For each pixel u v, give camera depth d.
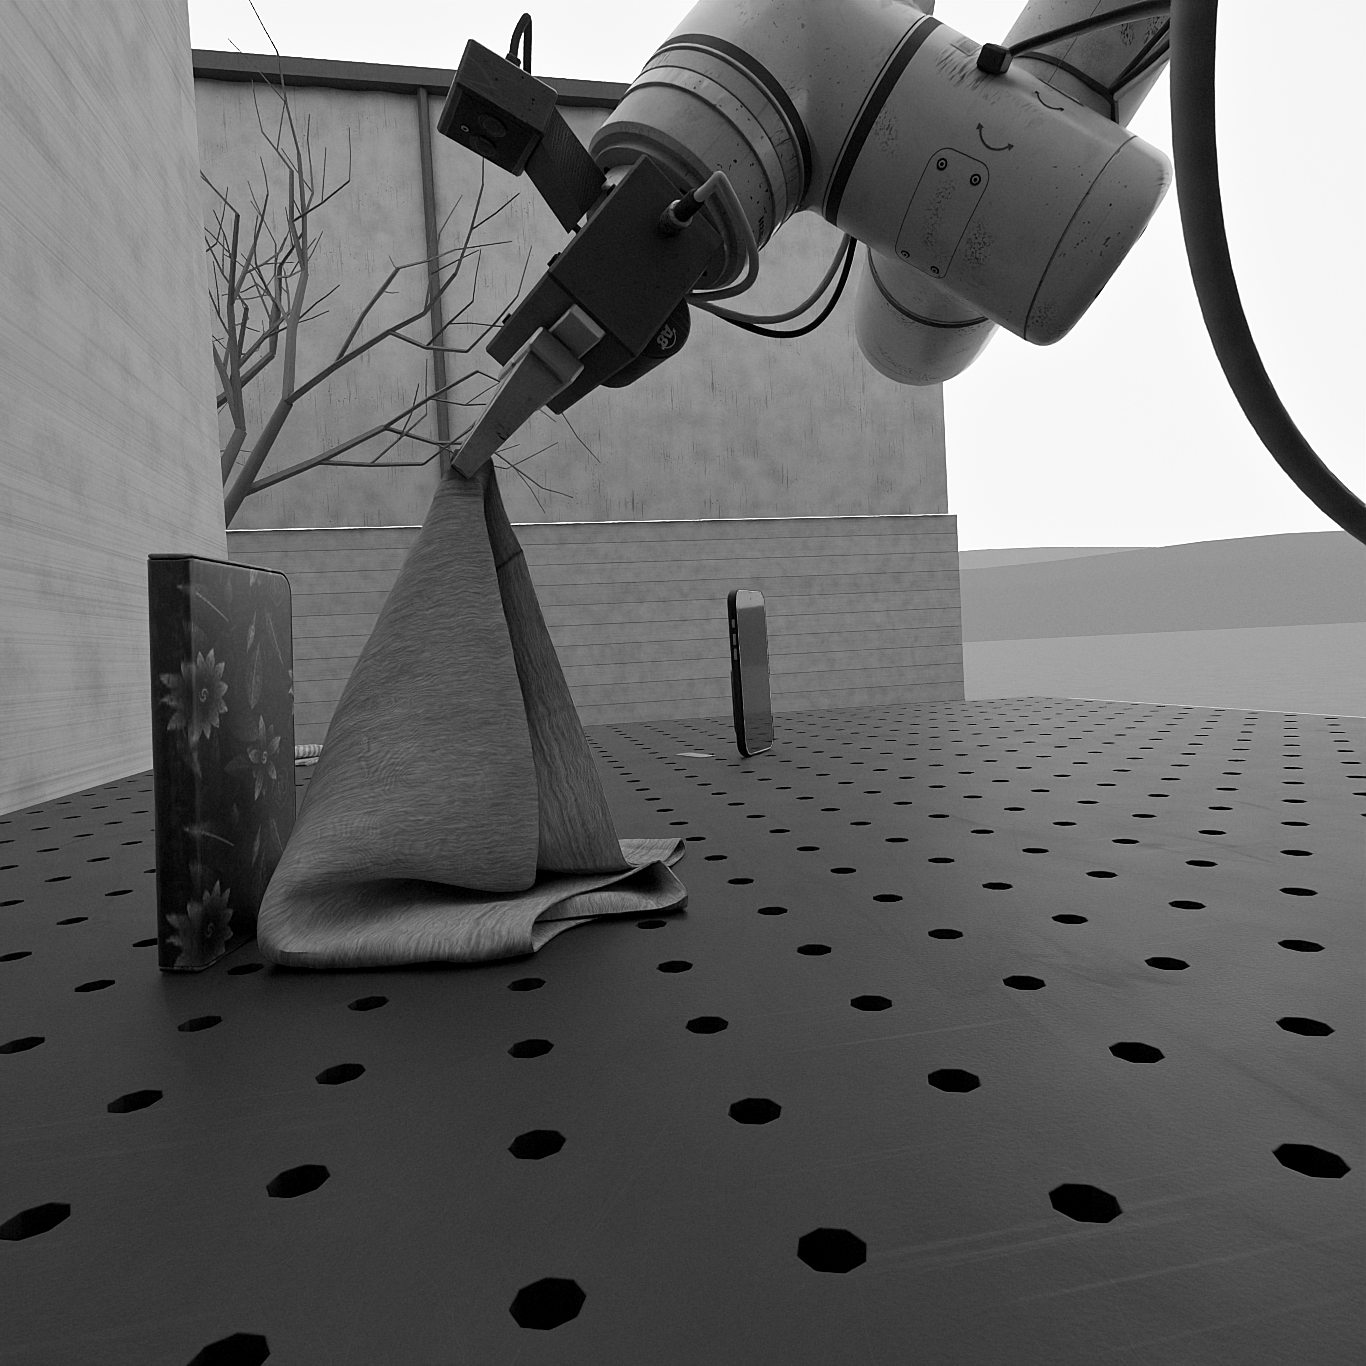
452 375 8.697
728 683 9.401
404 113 8.566
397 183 8.556
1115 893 0.373
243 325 5.666
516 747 0.391
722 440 9.281
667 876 0.393
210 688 0.342
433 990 0.304
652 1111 0.216
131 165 1.803
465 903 0.383
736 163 0.420
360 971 0.327
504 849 0.383
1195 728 0.945
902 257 0.477
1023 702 1.423
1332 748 0.749
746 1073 0.233
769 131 0.425
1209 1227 0.164
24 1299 0.162
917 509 9.767
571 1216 0.177
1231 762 0.704
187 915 0.333
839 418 9.544
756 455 9.353
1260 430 0.144
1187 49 0.110
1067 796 0.597
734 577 9.387
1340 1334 0.138
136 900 0.450
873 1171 0.187
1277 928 0.320
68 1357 0.147
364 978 0.319
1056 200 0.423
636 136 0.418
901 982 0.289
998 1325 0.143
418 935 0.327
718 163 0.416
